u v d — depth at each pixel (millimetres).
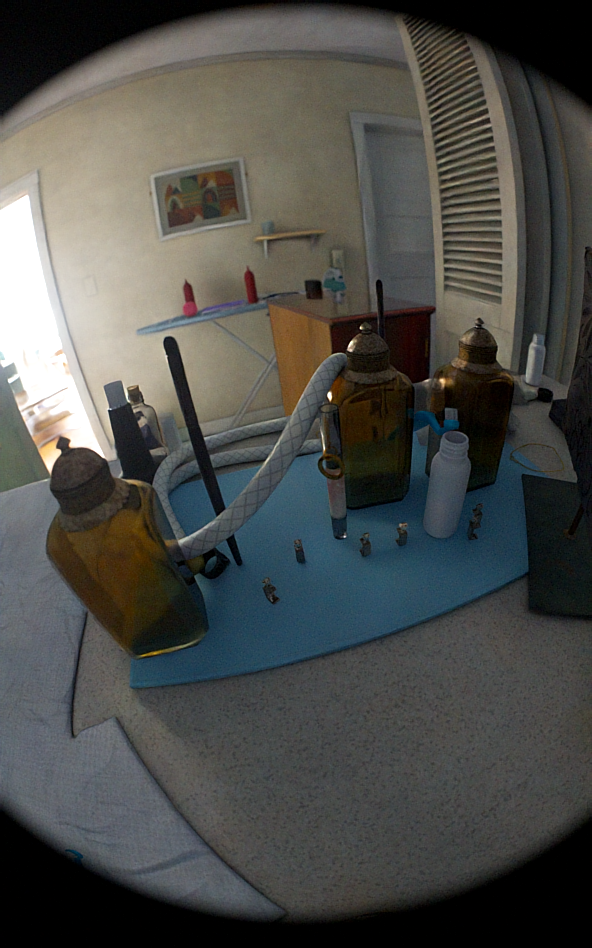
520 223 497
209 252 1773
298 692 173
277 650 193
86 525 136
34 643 194
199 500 329
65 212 1371
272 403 2402
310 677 180
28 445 824
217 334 2059
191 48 824
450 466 215
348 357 238
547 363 683
